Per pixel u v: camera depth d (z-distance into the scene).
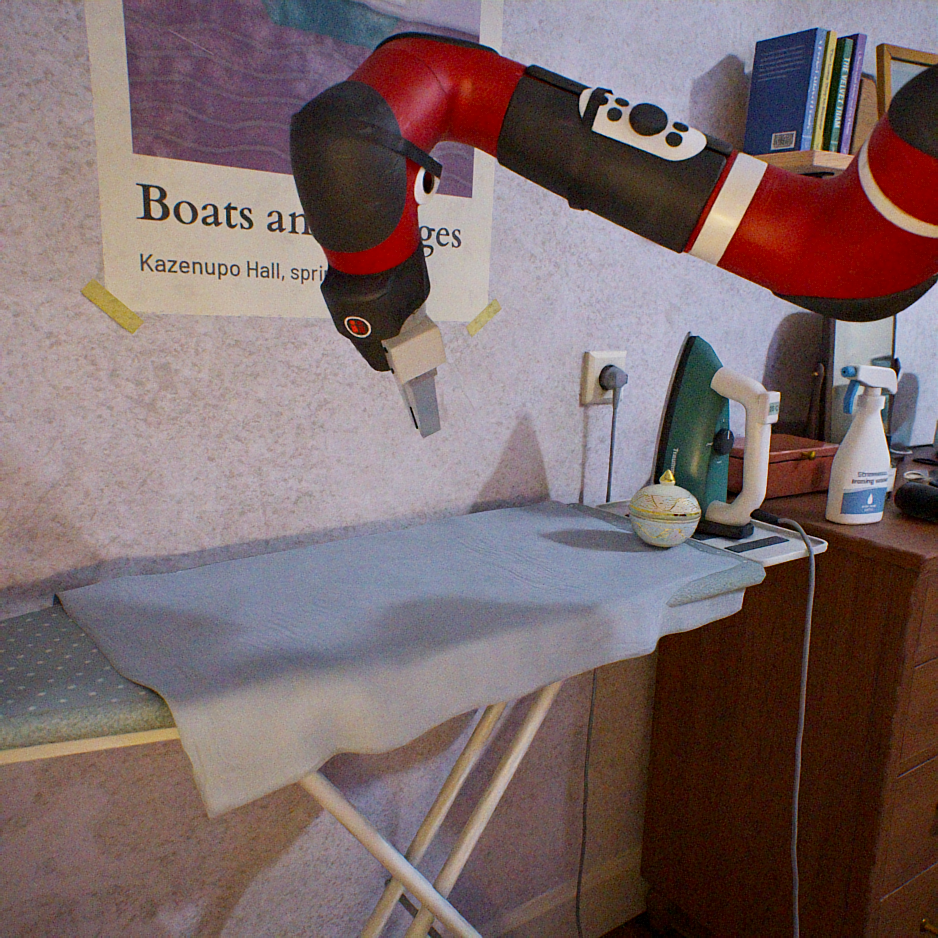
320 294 1.072
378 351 0.801
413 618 0.853
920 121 0.569
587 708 1.541
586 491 1.426
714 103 1.408
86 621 0.820
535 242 1.254
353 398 1.131
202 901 1.160
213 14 0.938
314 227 0.706
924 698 1.282
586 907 1.631
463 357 1.221
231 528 1.070
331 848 1.267
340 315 0.739
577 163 0.725
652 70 1.317
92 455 0.958
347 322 0.742
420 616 0.858
